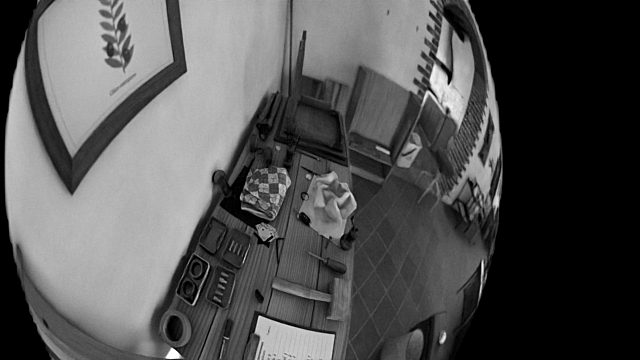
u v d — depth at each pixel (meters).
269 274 0.557
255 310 0.483
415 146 1.708
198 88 0.477
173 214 0.482
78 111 0.148
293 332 0.433
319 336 0.415
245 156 0.908
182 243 0.561
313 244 0.621
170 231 0.478
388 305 0.975
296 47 1.663
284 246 0.620
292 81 1.917
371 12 1.086
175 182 0.466
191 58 0.408
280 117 1.143
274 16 1.069
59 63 0.088
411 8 0.780
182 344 0.371
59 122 0.114
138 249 0.345
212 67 0.520
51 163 0.110
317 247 0.613
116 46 0.187
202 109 0.527
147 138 0.329
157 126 0.353
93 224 0.209
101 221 0.230
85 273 0.181
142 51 0.246
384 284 1.104
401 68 1.202
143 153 0.326
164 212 0.437
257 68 0.977
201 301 0.490
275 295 0.513
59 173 0.120
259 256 0.598
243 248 0.612
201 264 0.538
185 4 0.319
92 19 0.121
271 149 0.876
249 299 0.505
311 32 1.501
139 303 0.350
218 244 0.599
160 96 0.339
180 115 0.427
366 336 0.871
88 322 0.160
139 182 0.327
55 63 0.080
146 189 0.353
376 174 1.780
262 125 0.926
